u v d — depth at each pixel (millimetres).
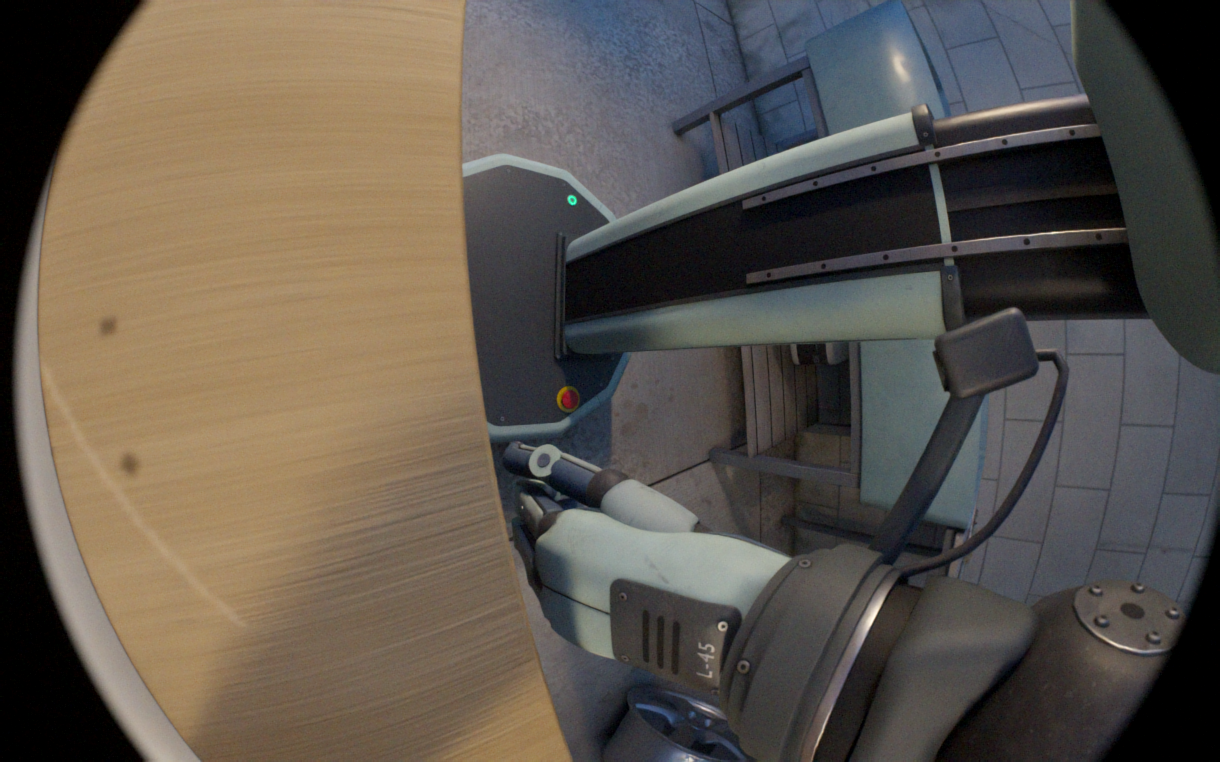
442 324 75
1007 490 1014
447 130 73
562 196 711
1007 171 200
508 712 82
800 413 1412
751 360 1201
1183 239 55
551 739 89
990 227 220
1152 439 561
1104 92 86
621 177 1106
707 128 1355
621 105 1100
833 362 1244
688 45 1303
